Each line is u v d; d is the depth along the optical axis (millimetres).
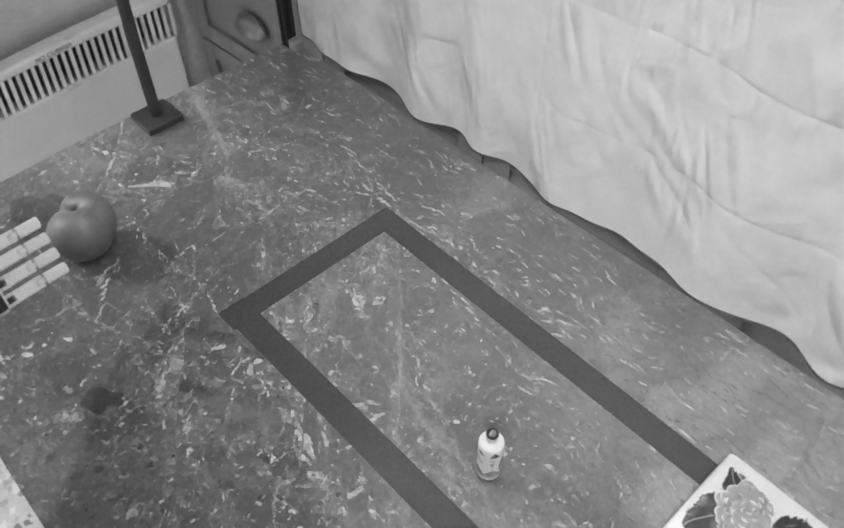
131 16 1061
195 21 1838
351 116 1207
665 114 870
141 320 934
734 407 856
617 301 958
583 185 1017
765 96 747
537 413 850
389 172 1119
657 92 864
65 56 1561
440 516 770
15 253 852
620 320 938
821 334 859
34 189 1092
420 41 1095
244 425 838
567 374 884
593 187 1007
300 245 1020
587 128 957
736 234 860
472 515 771
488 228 1043
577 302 956
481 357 900
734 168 817
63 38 1549
